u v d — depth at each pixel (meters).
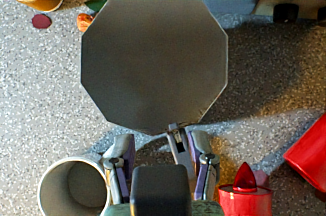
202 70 0.323
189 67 0.324
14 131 0.538
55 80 0.537
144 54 0.327
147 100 0.325
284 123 0.517
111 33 0.329
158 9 0.327
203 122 0.523
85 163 0.526
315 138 0.461
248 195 0.451
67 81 0.536
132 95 0.326
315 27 0.518
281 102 0.518
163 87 0.325
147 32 0.327
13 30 0.542
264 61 0.521
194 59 0.324
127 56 0.328
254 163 0.518
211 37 0.324
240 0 0.453
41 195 0.438
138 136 0.528
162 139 0.526
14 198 0.535
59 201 0.481
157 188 0.148
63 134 0.534
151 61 0.326
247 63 0.522
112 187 0.212
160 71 0.326
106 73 0.328
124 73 0.327
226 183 0.519
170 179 0.154
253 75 0.521
